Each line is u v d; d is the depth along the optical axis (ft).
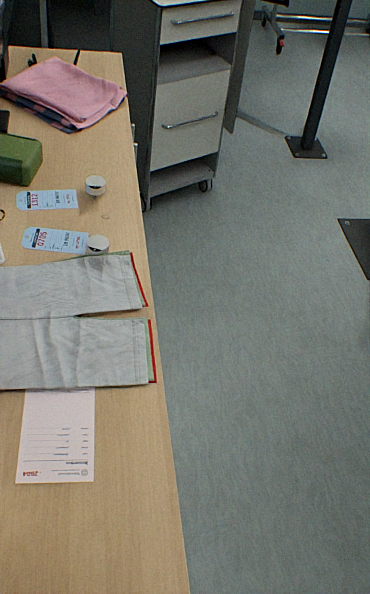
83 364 2.876
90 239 3.382
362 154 11.064
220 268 8.308
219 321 7.577
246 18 8.153
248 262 8.471
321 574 5.447
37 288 3.201
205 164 9.452
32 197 3.801
